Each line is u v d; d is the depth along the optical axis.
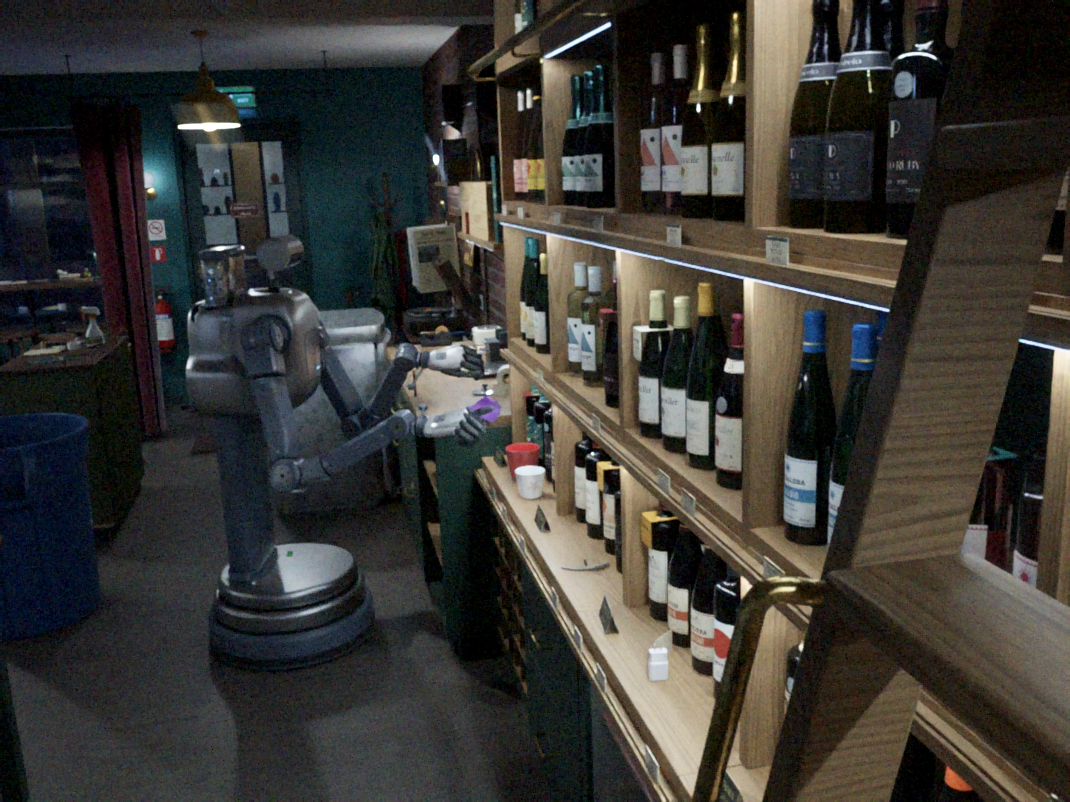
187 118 5.556
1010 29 0.510
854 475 0.567
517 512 2.844
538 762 2.944
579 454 2.690
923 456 0.553
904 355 0.539
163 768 2.980
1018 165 0.457
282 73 7.638
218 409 3.438
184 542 4.872
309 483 3.236
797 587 0.562
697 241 1.606
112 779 2.933
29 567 3.826
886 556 0.562
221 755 3.039
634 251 1.866
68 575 3.943
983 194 0.527
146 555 4.718
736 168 1.551
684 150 1.691
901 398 0.542
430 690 3.381
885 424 0.546
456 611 3.518
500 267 5.156
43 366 4.696
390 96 7.844
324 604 3.591
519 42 2.408
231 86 7.580
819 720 0.576
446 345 4.828
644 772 1.673
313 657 3.556
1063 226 0.860
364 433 3.130
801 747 0.579
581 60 2.549
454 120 5.995
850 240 1.148
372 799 2.796
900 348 0.542
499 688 3.377
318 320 3.802
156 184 7.612
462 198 4.695
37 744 3.132
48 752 3.085
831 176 1.213
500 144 3.179
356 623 3.674
